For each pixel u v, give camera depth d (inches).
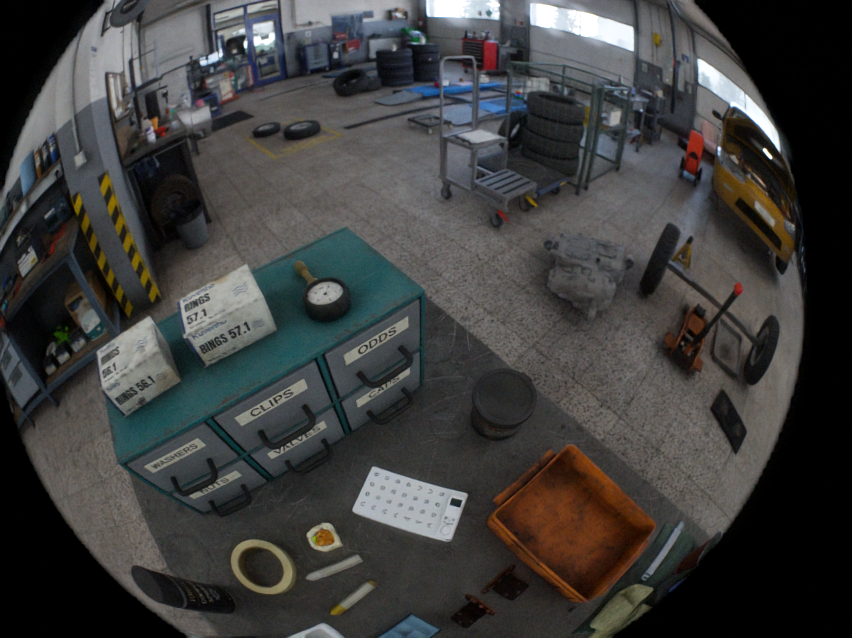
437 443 21.55
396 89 236.24
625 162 139.01
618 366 61.08
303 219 104.22
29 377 39.70
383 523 17.59
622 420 52.24
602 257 72.11
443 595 13.65
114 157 66.19
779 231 55.30
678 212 106.40
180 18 207.59
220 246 97.00
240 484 17.47
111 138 64.44
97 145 48.54
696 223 101.19
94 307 54.38
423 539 16.70
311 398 17.33
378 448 21.45
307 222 102.82
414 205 106.79
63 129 37.58
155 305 79.51
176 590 7.55
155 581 6.63
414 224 99.18
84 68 32.52
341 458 20.93
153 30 194.12
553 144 113.14
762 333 46.35
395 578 14.74
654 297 74.13
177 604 6.57
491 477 19.44
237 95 305.37
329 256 21.02
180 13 202.89
